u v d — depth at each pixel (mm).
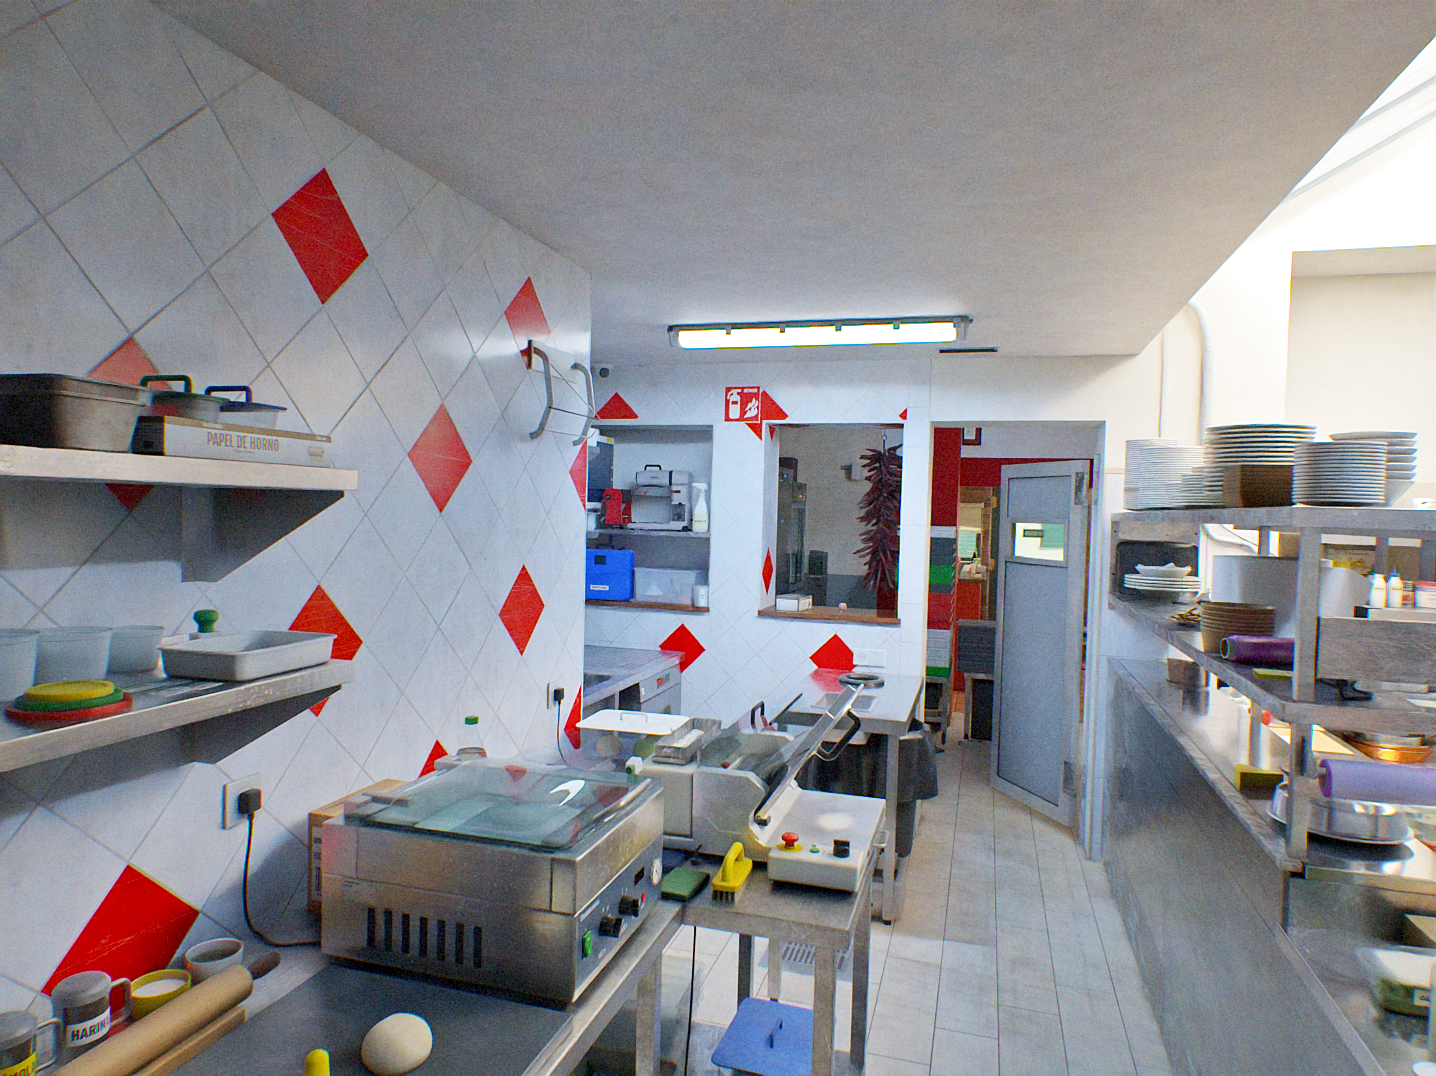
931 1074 2675
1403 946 1692
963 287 3119
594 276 3106
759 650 4851
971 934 3578
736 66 1609
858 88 1679
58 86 1314
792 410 4771
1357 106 1697
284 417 1756
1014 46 1515
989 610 10811
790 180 2155
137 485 1458
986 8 1404
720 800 2090
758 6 1415
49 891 1342
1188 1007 2494
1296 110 1720
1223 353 4186
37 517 1306
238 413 1648
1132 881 3448
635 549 5392
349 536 1947
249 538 1535
